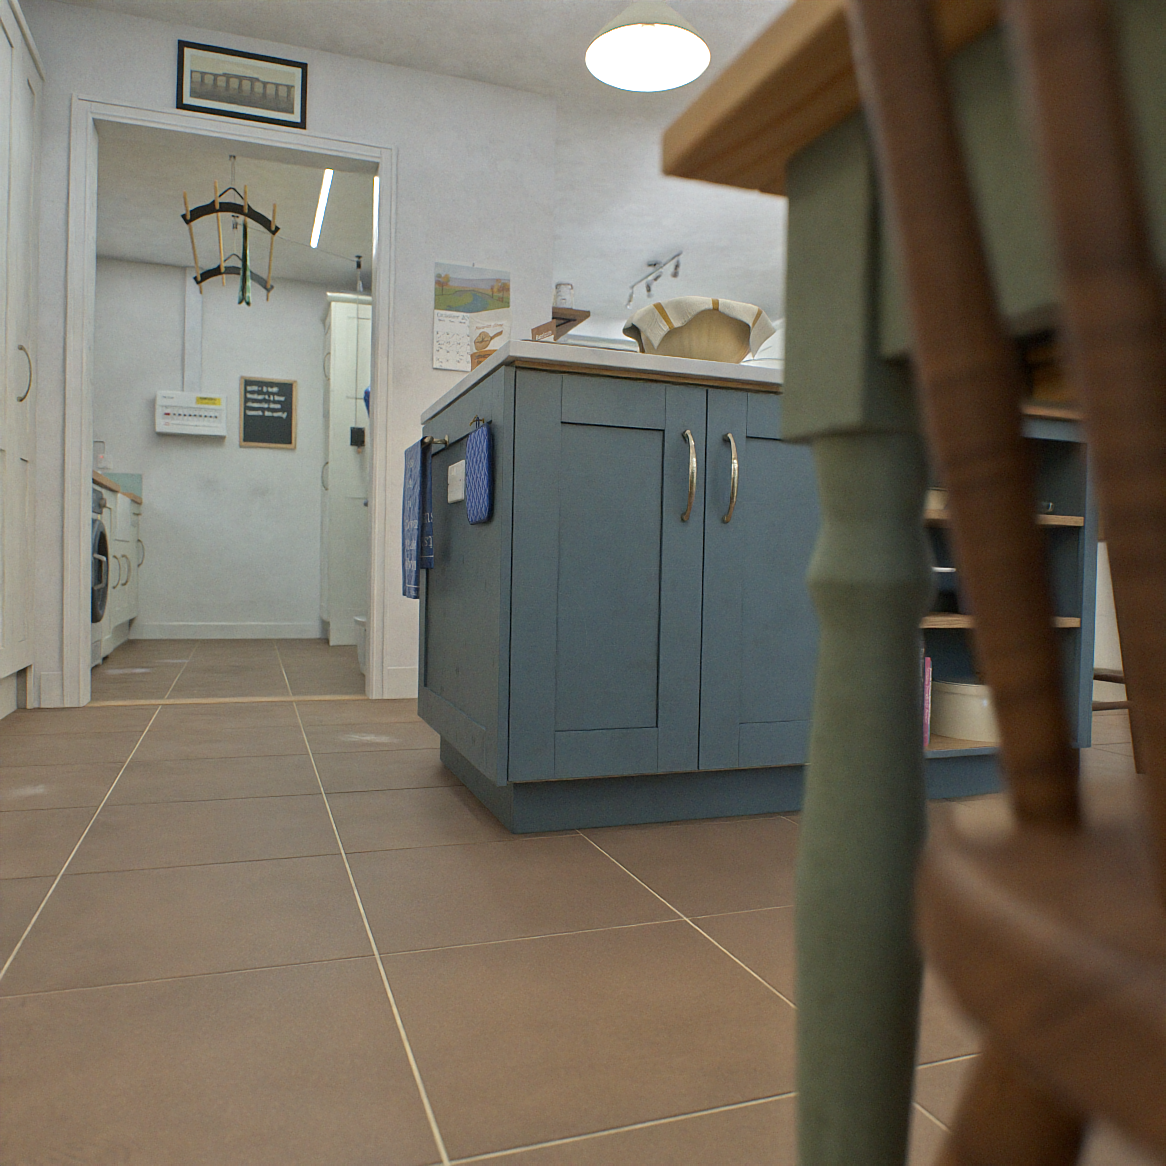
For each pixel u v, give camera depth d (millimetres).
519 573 1698
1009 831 233
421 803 1992
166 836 1708
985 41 351
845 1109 436
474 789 2075
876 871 428
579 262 5708
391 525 3516
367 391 4726
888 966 429
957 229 233
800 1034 456
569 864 1604
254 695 3535
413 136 3498
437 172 3533
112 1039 977
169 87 3204
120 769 2241
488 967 1183
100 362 5777
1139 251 167
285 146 3331
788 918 1371
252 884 1466
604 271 5873
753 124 433
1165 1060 144
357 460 5754
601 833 1797
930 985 1152
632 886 1499
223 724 2894
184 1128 826
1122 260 167
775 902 1438
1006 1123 233
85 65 3111
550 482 1713
